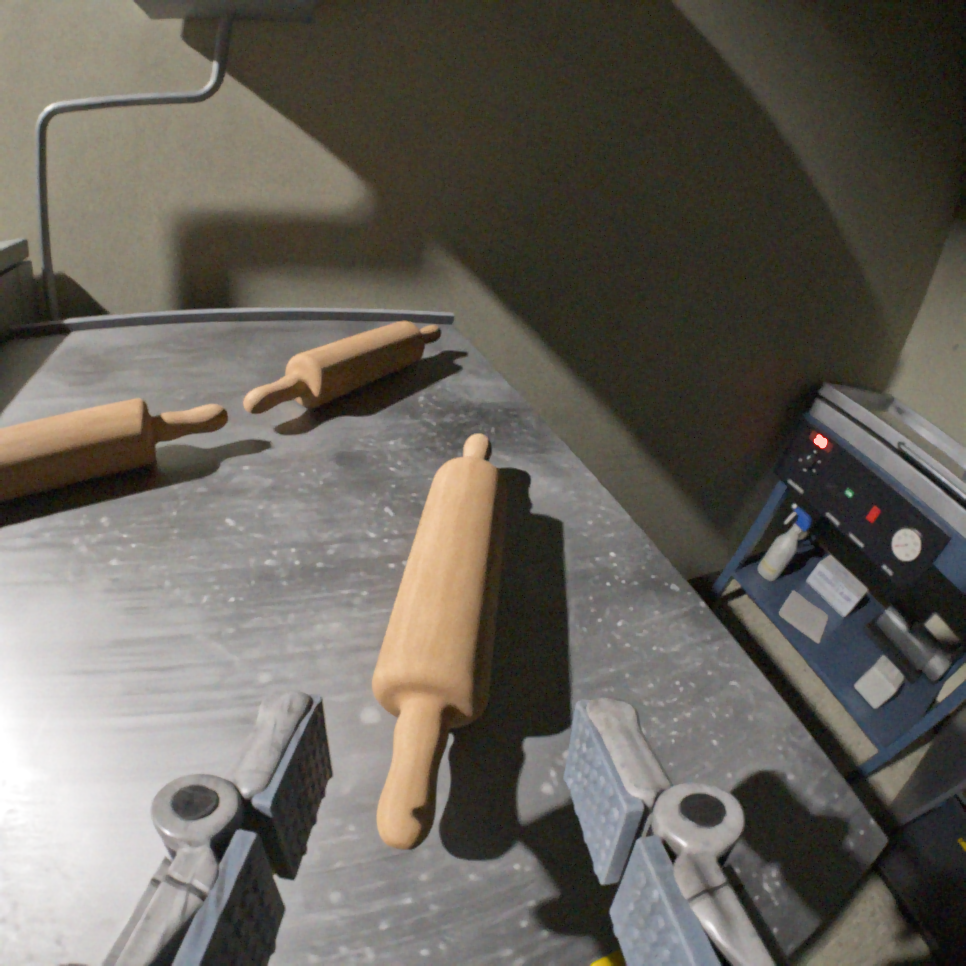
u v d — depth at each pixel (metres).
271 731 0.079
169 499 0.235
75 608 0.163
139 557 0.197
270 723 0.081
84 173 0.369
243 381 0.362
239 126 0.422
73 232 0.402
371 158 0.507
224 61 0.344
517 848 0.132
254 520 0.238
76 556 0.185
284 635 0.187
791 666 1.401
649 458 1.060
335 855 0.119
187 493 0.242
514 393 0.437
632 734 0.085
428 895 0.114
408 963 0.094
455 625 0.161
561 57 0.493
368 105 0.464
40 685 0.129
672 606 0.246
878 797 0.957
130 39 0.301
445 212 0.586
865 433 1.000
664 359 0.896
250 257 0.524
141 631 0.166
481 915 0.111
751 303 0.895
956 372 1.138
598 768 0.079
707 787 0.066
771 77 0.583
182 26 0.319
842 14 0.514
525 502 0.301
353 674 0.179
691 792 0.066
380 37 0.414
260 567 0.214
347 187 0.519
